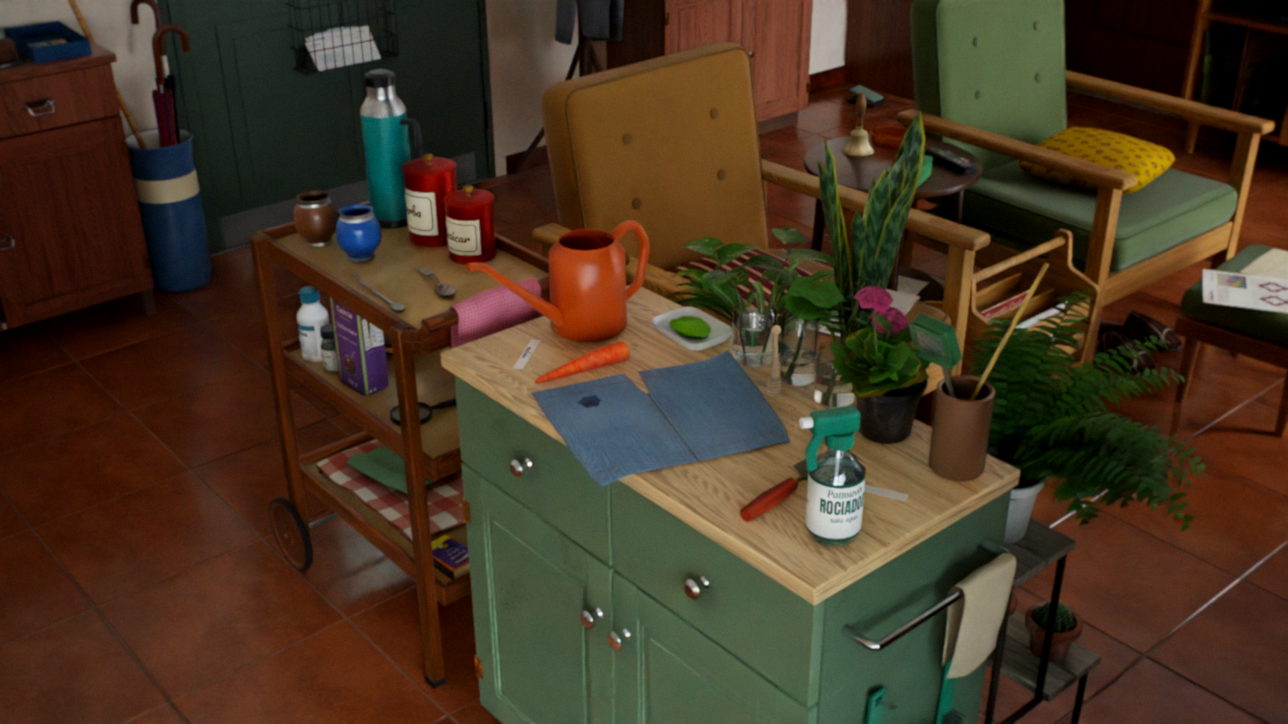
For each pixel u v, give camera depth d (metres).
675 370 2.058
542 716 2.287
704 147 3.250
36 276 3.793
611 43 5.227
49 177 3.718
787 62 5.458
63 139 3.703
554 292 2.137
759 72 5.373
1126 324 3.889
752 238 3.414
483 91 4.964
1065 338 2.006
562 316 2.137
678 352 2.116
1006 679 2.632
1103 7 6.009
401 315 2.376
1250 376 3.712
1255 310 3.336
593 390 2.003
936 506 1.735
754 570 1.690
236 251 4.515
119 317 4.074
